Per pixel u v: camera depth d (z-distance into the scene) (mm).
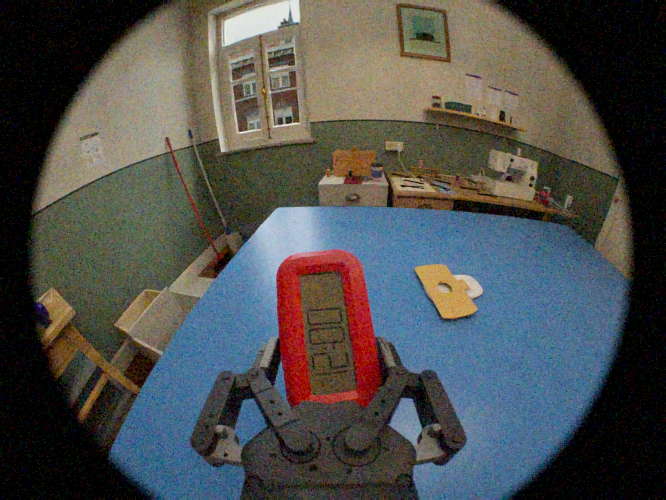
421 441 72
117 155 803
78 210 596
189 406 265
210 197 1891
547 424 156
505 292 451
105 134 659
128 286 1007
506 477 119
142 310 1054
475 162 1394
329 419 86
